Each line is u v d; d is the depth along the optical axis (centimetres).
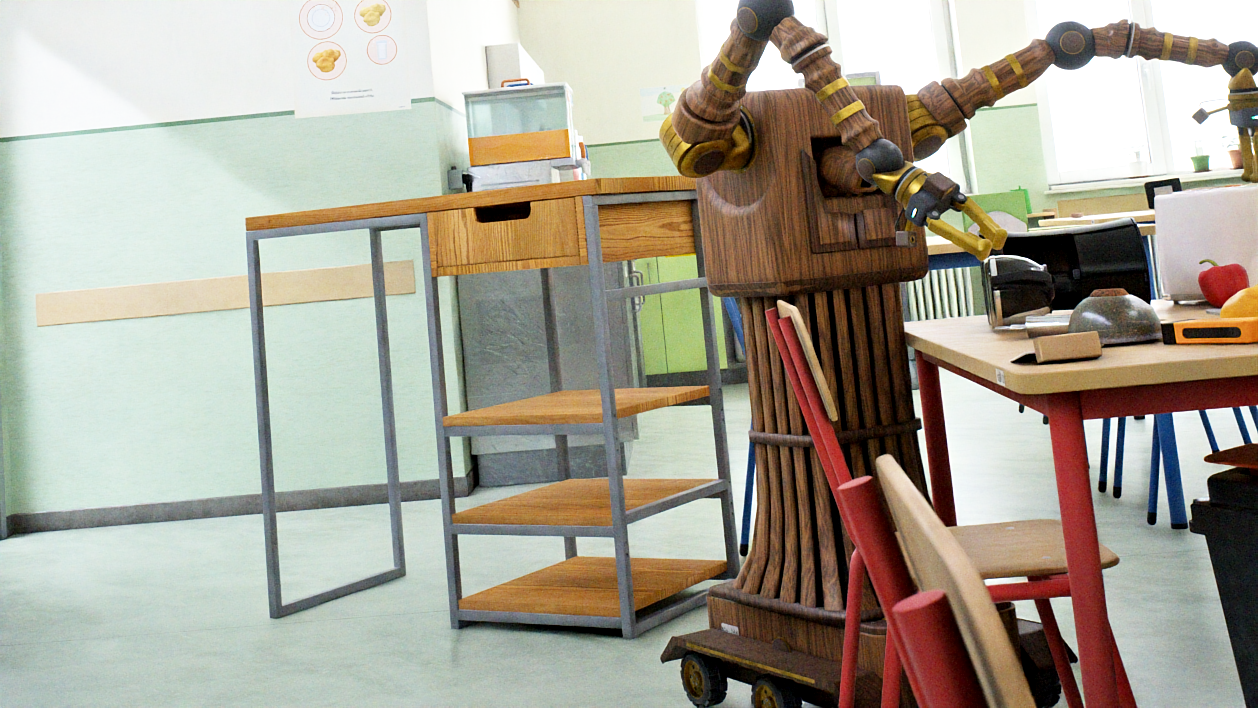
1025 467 542.9
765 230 287.1
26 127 619.6
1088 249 284.7
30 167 617.4
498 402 612.1
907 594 77.8
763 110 289.3
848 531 245.8
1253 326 215.4
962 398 756.7
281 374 601.2
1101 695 201.5
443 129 628.3
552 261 376.2
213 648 386.3
